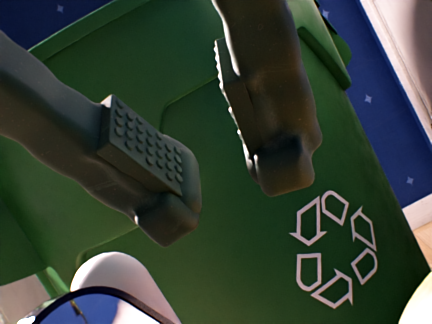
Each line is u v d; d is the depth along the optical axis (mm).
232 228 735
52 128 160
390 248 840
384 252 828
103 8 663
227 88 154
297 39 150
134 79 686
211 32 707
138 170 171
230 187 730
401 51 1509
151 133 183
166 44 689
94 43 678
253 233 740
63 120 160
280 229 748
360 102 1719
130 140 172
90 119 169
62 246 766
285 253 751
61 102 164
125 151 167
